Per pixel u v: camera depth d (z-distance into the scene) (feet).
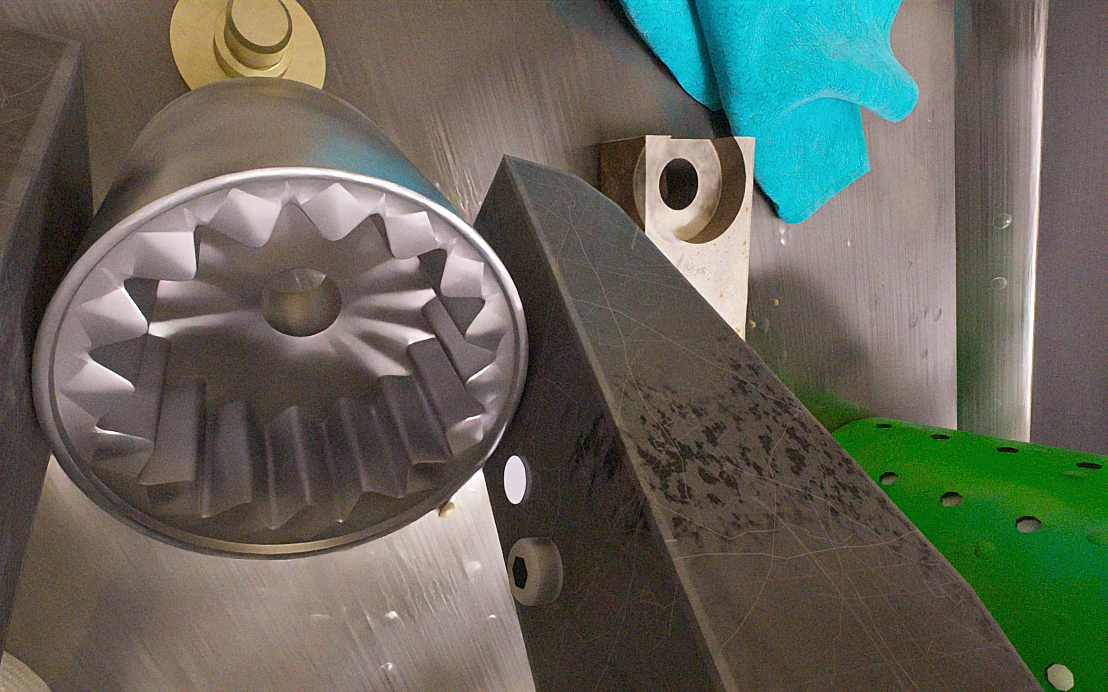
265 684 0.655
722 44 0.672
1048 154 2.903
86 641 0.564
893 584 0.172
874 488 0.200
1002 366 1.149
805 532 0.169
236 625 0.627
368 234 0.224
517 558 0.187
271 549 0.200
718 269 0.713
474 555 0.746
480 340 0.196
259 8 0.394
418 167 0.614
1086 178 2.814
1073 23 2.640
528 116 0.657
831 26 0.743
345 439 0.231
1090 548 0.649
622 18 0.684
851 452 0.951
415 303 0.245
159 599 0.586
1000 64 0.957
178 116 0.216
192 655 0.612
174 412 0.203
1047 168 2.928
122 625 0.576
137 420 0.171
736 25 0.650
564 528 0.183
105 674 0.578
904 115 0.816
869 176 0.938
